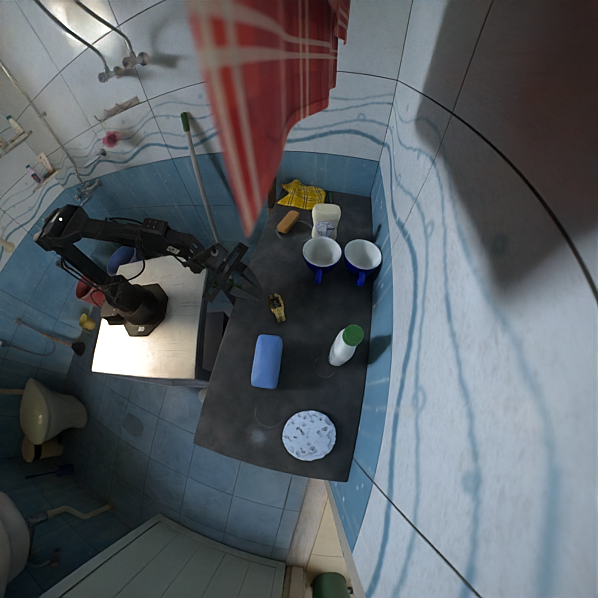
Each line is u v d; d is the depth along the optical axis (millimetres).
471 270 150
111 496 706
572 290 50
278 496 826
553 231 62
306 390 429
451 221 188
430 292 227
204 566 439
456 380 144
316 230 537
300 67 90
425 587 50
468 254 156
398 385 264
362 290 537
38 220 746
